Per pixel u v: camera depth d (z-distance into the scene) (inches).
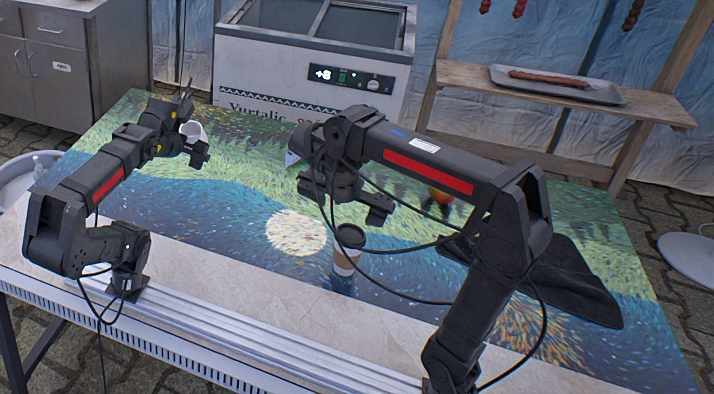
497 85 77.80
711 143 88.39
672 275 77.59
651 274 77.80
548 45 91.77
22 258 45.14
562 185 52.72
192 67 125.20
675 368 35.70
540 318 39.27
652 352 36.75
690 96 86.09
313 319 39.47
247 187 53.05
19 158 81.17
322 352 36.05
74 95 97.09
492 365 36.09
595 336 37.90
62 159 57.63
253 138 60.78
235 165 56.29
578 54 90.71
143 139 35.26
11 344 52.90
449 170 26.15
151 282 41.26
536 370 35.73
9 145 109.40
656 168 93.21
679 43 72.76
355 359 35.36
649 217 88.49
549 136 98.01
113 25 96.63
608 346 37.20
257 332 37.25
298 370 35.44
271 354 35.75
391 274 43.08
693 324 70.35
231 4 113.68
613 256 44.49
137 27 106.31
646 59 86.62
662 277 77.43
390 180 53.75
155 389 63.53
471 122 102.94
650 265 79.30
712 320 70.86
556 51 91.81
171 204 50.94
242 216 49.34
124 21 100.44
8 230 48.13
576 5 87.17
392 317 39.53
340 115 31.02
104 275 41.93
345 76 73.66
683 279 76.92
